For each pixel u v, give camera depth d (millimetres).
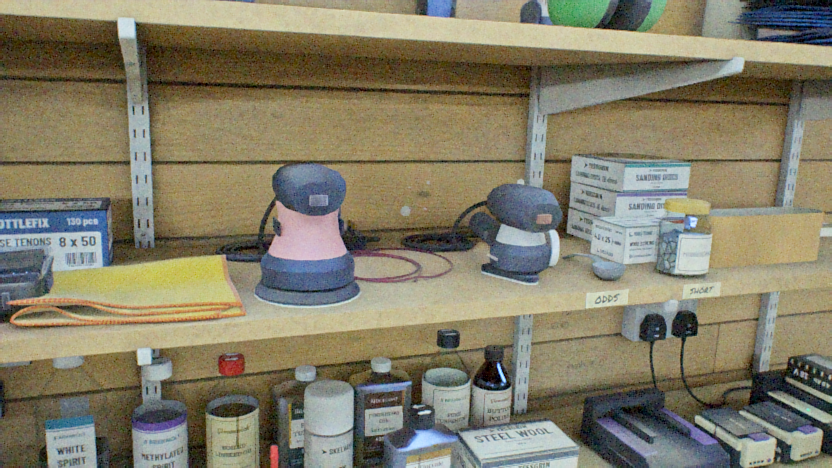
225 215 1058
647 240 1017
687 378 1469
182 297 741
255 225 1077
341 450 905
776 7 1070
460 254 1034
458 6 1121
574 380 1361
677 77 873
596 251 1060
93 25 618
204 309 719
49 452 912
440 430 946
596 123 1259
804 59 829
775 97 1396
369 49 846
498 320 1270
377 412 1088
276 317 726
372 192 1134
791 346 1560
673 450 1076
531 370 1319
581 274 944
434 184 1170
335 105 1083
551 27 702
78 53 944
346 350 1175
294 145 1073
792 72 1066
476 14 1135
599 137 1267
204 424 1113
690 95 1321
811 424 1176
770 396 1295
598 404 1170
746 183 1415
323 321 743
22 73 925
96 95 962
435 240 1125
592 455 1163
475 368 1274
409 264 965
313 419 894
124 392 1058
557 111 1133
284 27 610
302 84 1059
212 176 1039
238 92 1028
